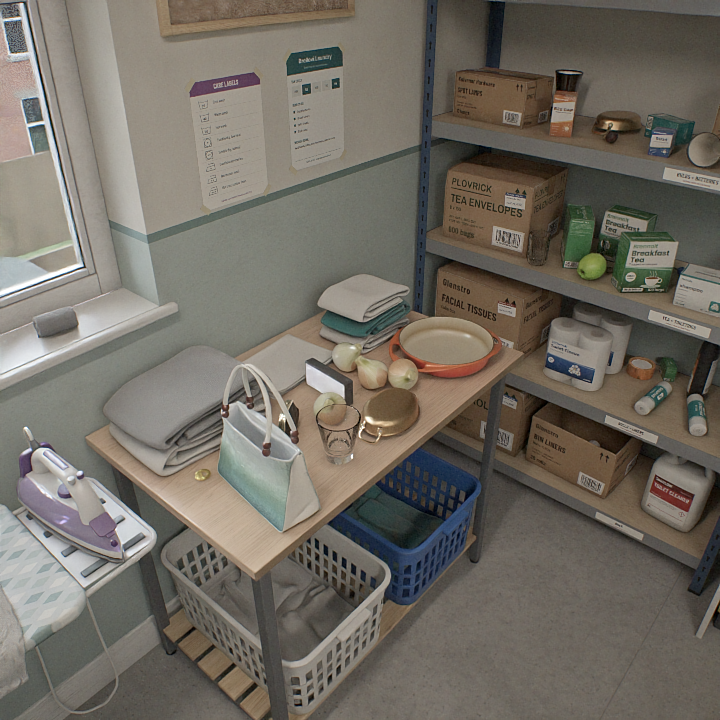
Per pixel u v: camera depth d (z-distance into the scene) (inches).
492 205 83.41
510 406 94.88
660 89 77.08
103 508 46.18
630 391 85.76
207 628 73.90
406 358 68.73
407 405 60.49
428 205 91.21
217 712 71.21
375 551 81.17
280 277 73.50
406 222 88.56
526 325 88.81
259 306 72.55
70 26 52.75
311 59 65.55
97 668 71.76
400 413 59.44
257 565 47.12
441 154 89.28
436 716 70.78
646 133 74.36
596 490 90.87
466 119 81.74
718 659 75.84
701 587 82.80
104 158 57.71
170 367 60.29
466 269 93.28
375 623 70.03
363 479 54.79
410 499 89.68
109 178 58.55
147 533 48.52
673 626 79.89
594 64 80.93
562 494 92.25
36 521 49.02
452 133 80.05
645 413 80.88
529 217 80.98
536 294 87.66
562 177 85.14
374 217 82.79
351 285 72.85
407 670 75.53
